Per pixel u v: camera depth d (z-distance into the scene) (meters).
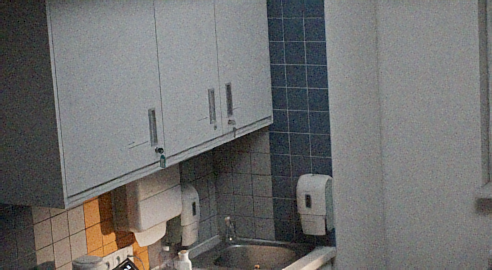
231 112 4.984
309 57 5.157
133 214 4.797
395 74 5.558
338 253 5.316
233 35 4.970
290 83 5.228
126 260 4.774
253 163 5.405
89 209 4.716
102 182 4.239
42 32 3.953
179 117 4.648
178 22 4.609
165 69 4.548
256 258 5.397
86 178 4.158
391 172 5.672
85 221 4.697
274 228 5.425
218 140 4.933
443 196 5.569
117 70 4.283
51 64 3.965
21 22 3.987
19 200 4.156
